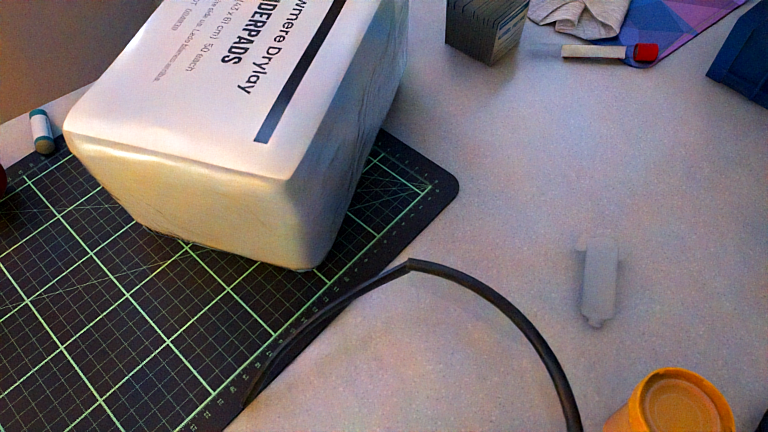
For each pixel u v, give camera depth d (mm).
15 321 353
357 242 375
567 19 500
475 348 330
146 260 375
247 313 348
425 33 508
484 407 310
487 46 462
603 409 306
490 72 472
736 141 414
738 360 318
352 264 365
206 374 327
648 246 365
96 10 1267
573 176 402
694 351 322
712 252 360
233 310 350
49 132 438
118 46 1360
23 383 329
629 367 319
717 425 241
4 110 1118
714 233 368
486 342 332
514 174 406
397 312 346
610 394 311
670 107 438
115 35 1341
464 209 390
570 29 496
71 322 351
